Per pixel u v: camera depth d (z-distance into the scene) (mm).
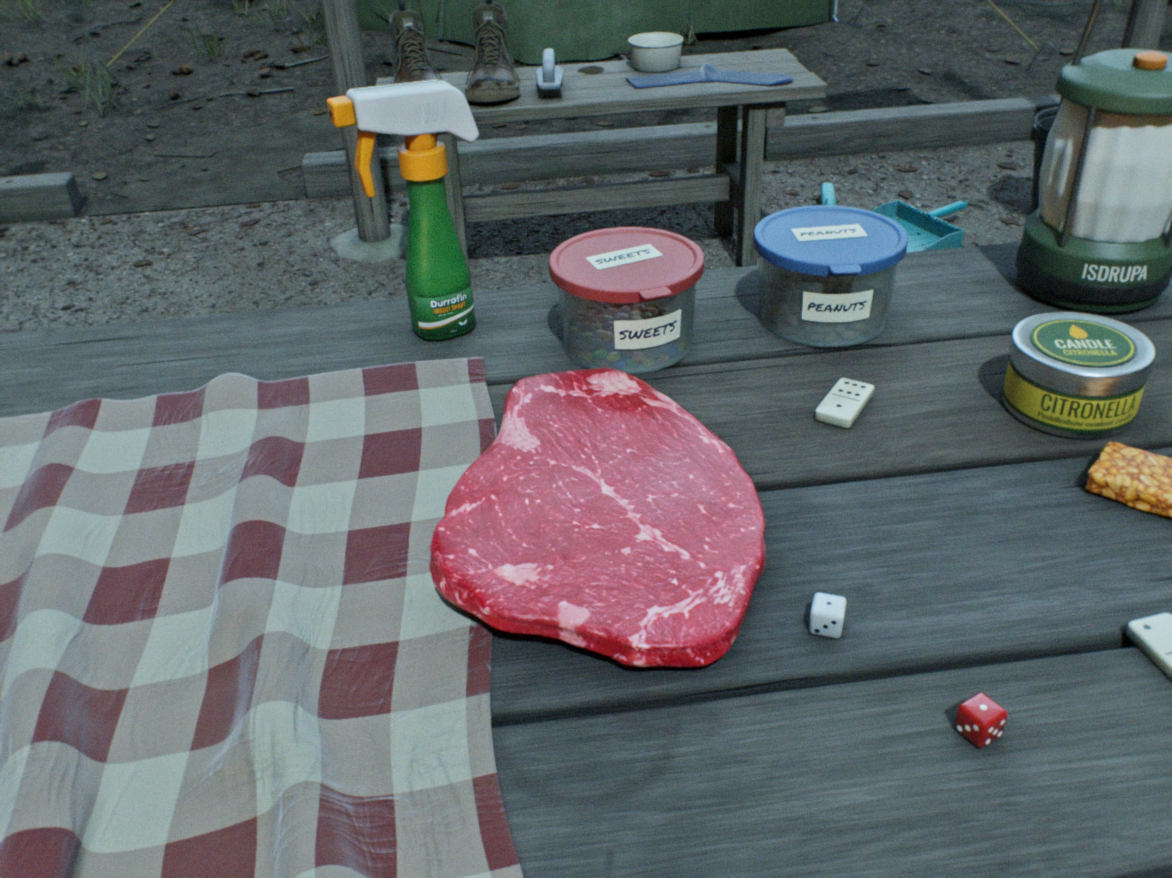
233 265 2771
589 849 433
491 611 514
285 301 2583
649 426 659
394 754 476
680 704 496
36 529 601
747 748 472
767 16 4425
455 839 438
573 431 648
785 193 3047
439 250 764
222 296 2619
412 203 751
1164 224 764
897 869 420
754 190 2493
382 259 2764
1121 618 531
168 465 673
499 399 726
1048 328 682
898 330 786
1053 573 560
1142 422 674
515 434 647
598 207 2608
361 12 4575
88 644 534
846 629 531
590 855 430
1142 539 580
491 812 448
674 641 497
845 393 701
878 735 476
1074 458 645
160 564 590
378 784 462
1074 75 741
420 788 460
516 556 546
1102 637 523
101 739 484
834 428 681
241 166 3399
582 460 624
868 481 633
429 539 602
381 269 2716
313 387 746
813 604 525
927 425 680
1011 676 502
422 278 770
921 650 518
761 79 2398
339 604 559
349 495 639
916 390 716
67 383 767
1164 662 497
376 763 472
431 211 750
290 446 679
